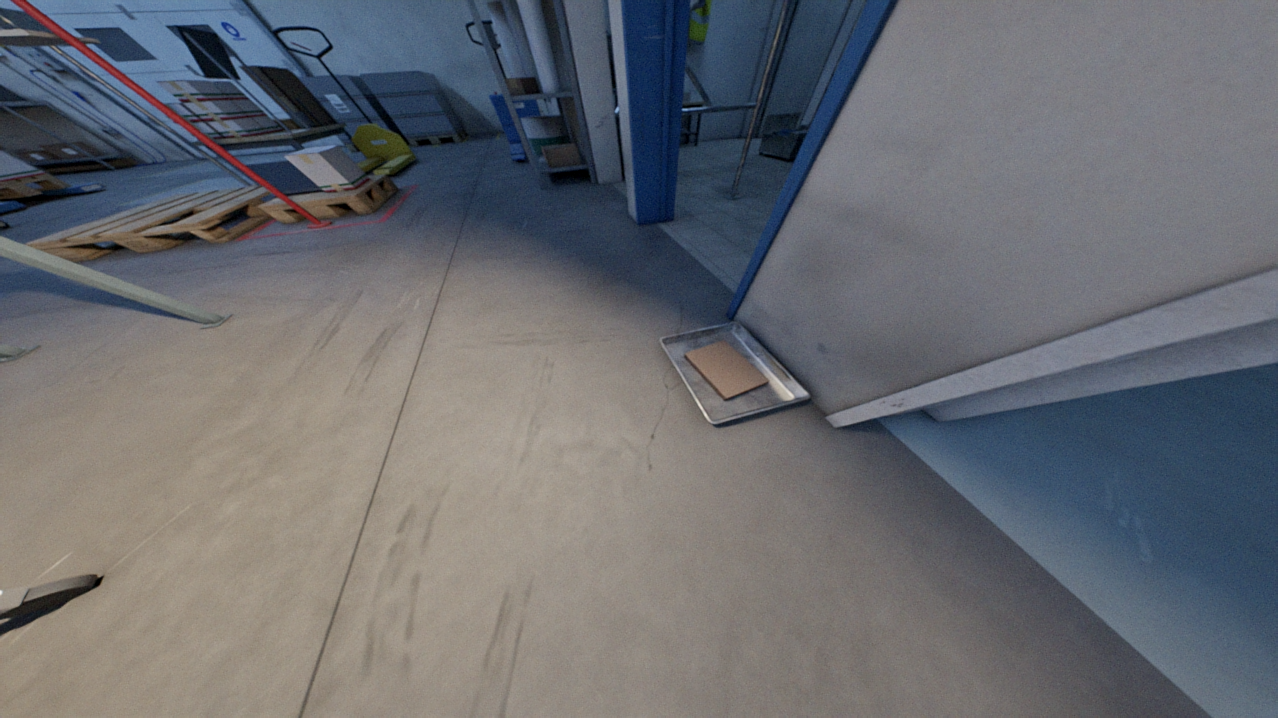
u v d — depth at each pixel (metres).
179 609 0.420
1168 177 0.187
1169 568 0.398
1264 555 0.402
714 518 0.471
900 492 0.485
